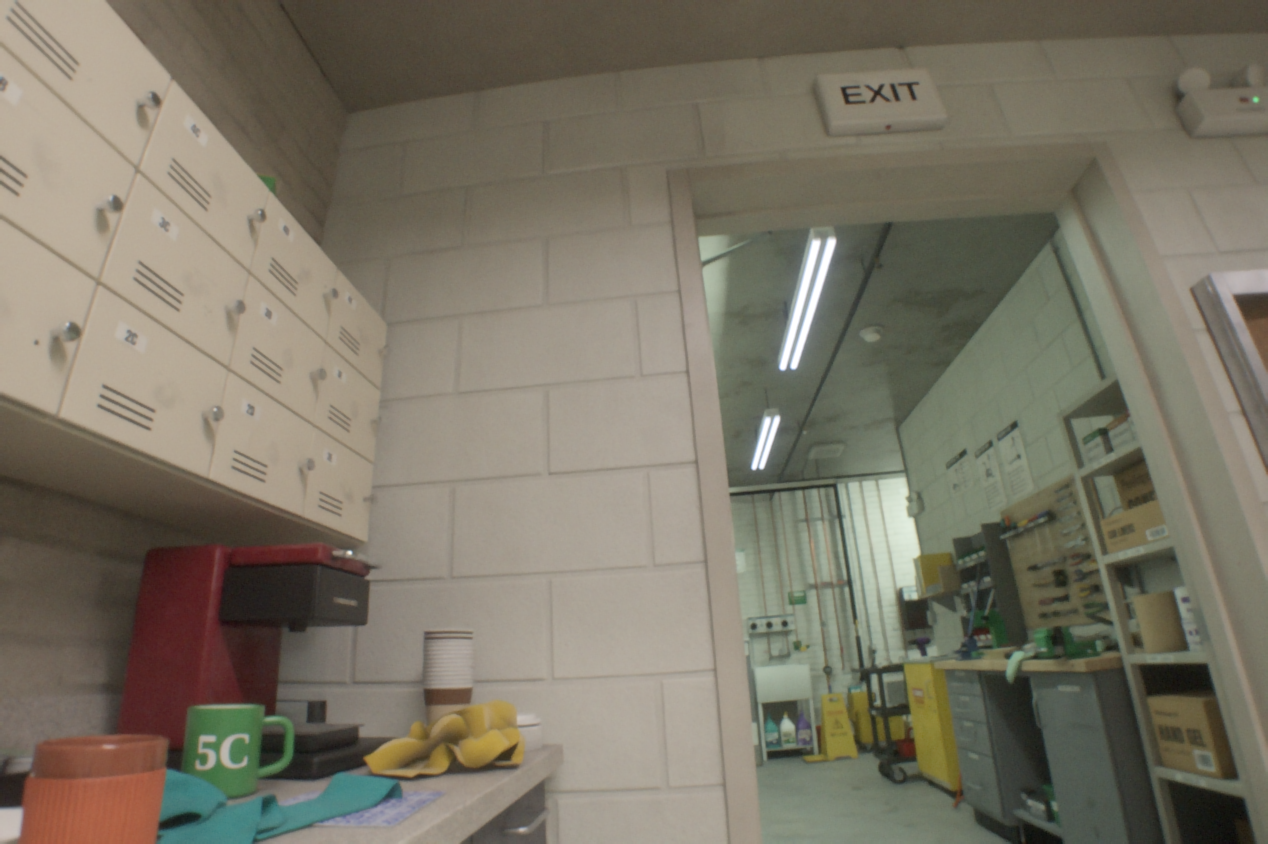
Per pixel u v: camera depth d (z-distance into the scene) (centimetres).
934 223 286.7
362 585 94.4
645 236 148.8
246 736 64.0
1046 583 321.2
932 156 148.2
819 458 633.4
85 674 81.5
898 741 447.7
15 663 71.9
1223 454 115.0
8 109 54.1
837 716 574.1
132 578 92.2
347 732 84.2
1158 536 185.4
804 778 485.9
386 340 145.9
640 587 120.0
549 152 161.9
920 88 151.9
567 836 105.2
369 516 130.6
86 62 63.1
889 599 681.6
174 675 78.3
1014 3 151.2
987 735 290.9
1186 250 133.7
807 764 546.3
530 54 163.6
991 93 156.4
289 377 101.0
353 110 176.0
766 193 156.4
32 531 76.7
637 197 153.4
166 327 74.7
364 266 154.7
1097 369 270.4
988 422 387.3
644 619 117.8
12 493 74.0
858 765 516.2
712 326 372.1
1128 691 202.8
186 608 81.6
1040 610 333.6
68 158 60.8
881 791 413.4
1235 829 182.7
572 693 114.1
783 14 155.2
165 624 81.0
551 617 119.8
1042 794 262.5
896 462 665.5
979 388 395.9
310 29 150.2
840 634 674.1
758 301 348.1
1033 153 146.0
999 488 378.0
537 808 91.9
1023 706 290.9
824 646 663.2
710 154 156.3
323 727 82.7
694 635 115.8
